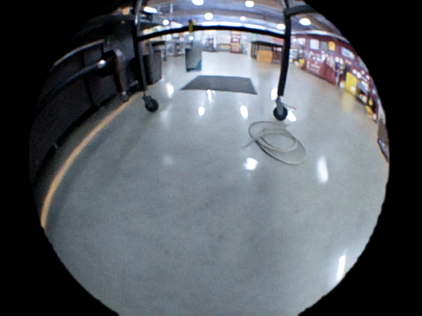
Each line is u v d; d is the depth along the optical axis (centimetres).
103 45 63.3
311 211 33.9
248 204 38.1
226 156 52.8
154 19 87.9
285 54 47.9
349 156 51.1
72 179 42.8
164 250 28.6
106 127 74.1
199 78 146.1
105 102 116.5
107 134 67.7
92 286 13.1
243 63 296.5
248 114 78.2
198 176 46.1
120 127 72.2
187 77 156.6
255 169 47.8
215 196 40.5
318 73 389.1
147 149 56.6
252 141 58.6
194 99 96.2
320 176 43.5
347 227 25.5
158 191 41.7
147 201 38.9
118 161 51.5
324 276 16.4
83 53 52.5
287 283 19.7
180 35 539.7
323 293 9.6
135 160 51.8
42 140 38.1
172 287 21.5
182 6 565.4
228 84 125.0
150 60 120.3
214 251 28.8
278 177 44.7
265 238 30.3
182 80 145.0
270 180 44.0
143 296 18.0
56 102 46.0
